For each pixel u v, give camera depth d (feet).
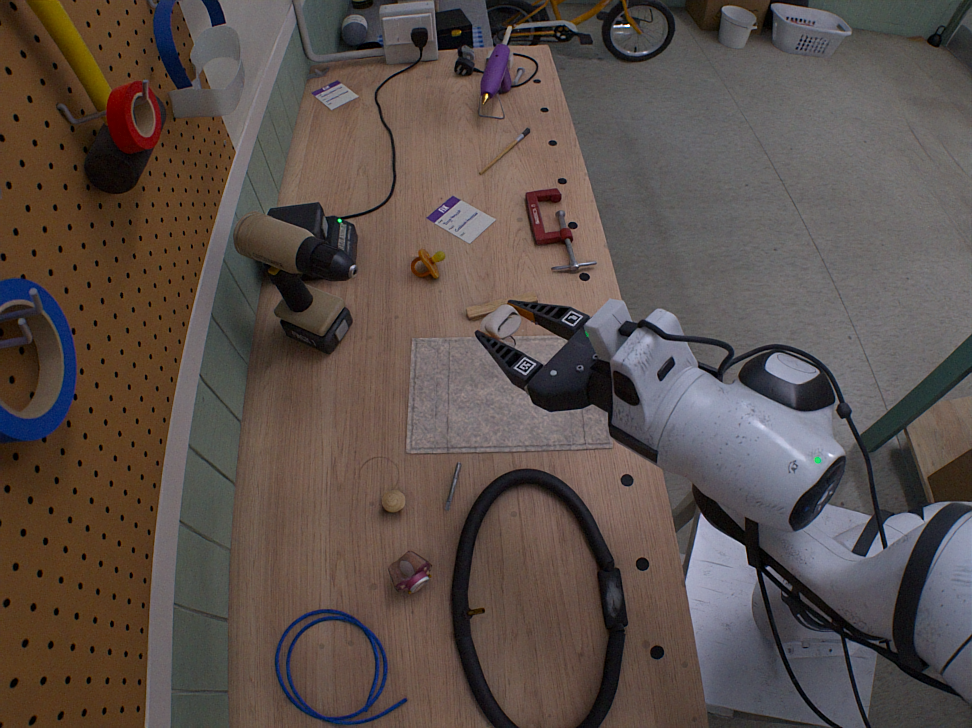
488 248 3.304
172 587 1.816
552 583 2.353
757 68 9.685
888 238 7.438
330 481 2.583
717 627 2.670
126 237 1.669
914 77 10.157
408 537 2.455
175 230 2.032
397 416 2.758
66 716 1.081
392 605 2.298
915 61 10.586
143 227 1.783
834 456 1.225
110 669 1.276
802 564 1.388
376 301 3.111
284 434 2.701
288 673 2.110
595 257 3.273
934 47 11.111
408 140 3.824
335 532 2.459
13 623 0.988
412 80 4.226
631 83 9.170
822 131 8.719
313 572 2.361
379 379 2.862
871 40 10.918
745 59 9.840
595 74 9.291
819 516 2.958
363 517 2.498
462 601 2.252
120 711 1.271
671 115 8.709
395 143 3.810
